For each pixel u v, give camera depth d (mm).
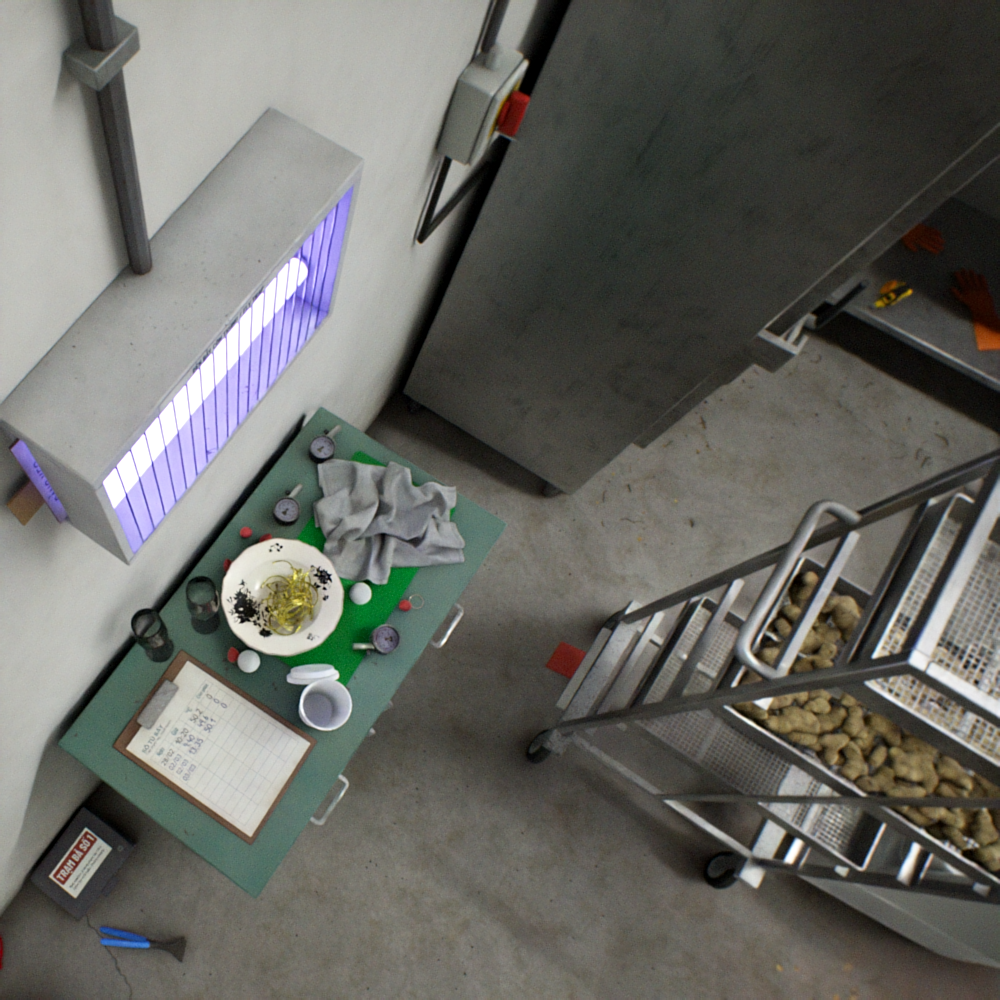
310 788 1293
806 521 1306
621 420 1886
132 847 2025
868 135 1104
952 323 2342
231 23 546
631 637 2099
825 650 1423
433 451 2456
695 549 2354
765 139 1189
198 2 502
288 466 1463
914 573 1132
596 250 1537
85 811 2052
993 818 1351
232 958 2038
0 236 474
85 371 591
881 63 1030
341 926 2058
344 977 2023
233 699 1331
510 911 2065
